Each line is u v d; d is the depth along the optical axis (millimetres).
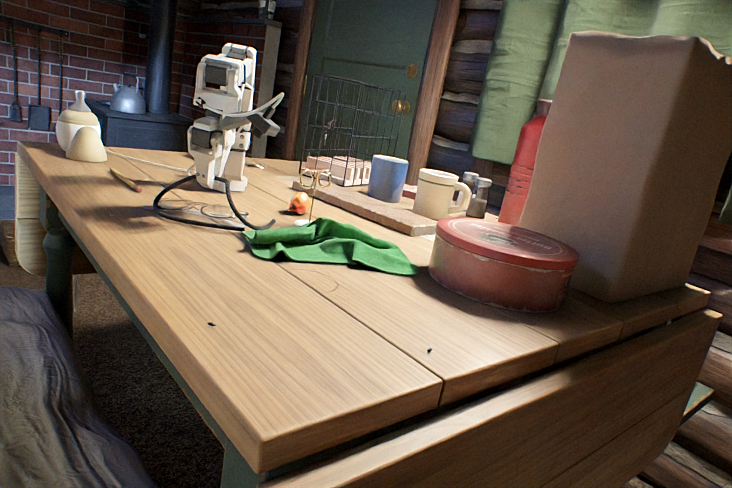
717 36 1274
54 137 3396
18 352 839
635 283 772
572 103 763
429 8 2108
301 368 413
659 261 797
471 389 472
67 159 973
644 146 690
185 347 412
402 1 2238
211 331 444
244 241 700
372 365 439
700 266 1444
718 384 1411
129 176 934
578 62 756
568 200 777
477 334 544
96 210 706
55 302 1114
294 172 1314
